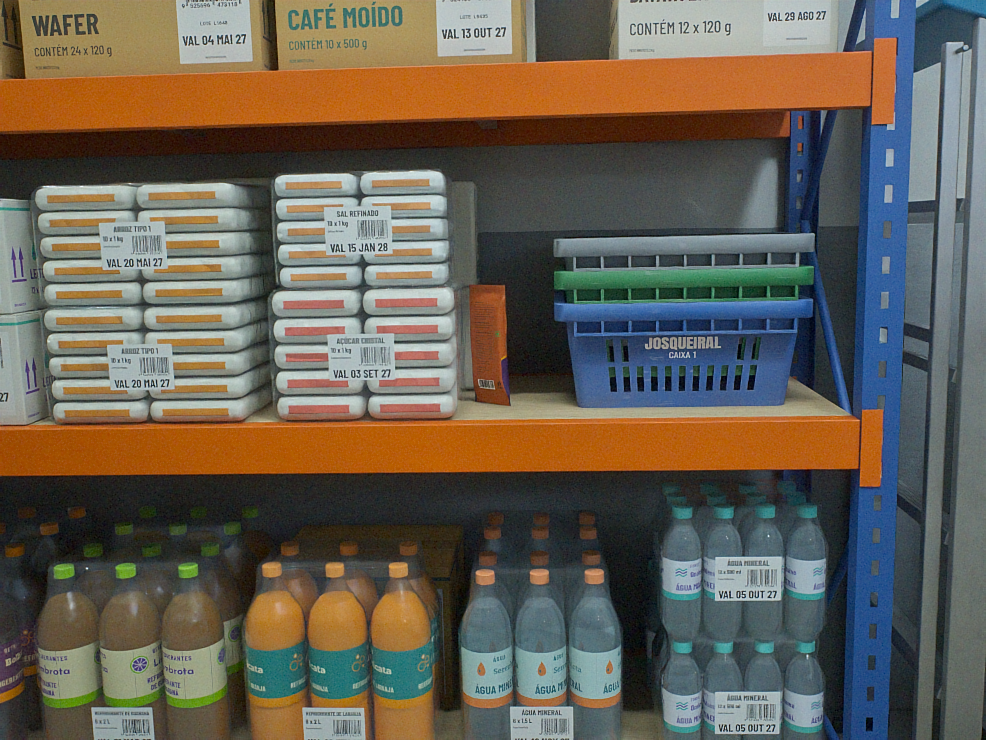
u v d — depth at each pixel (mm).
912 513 1613
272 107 1385
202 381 1472
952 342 1876
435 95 1370
